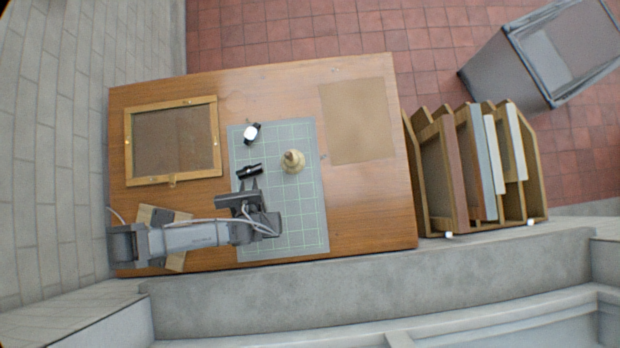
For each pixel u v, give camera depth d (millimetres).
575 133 1889
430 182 1287
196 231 639
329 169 1002
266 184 994
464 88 1914
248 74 1031
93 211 964
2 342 374
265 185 994
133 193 995
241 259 973
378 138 1008
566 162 1871
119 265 568
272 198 990
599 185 1857
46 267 736
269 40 1942
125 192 995
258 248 976
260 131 1010
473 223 1207
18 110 685
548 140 1884
